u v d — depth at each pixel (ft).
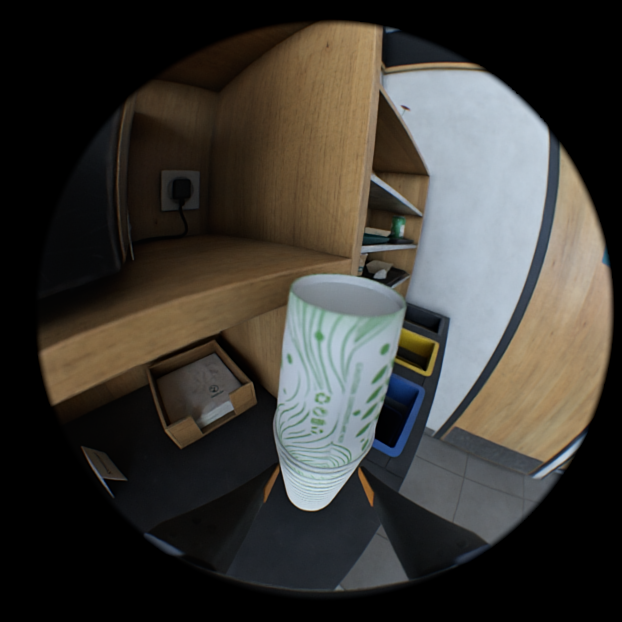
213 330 0.299
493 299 2.406
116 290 0.238
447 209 2.460
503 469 2.555
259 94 0.576
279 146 0.626
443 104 1.715
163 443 0.783
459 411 3.208
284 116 0.557
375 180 1.141
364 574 1.255
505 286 2.226
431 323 2.982
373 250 1.485
